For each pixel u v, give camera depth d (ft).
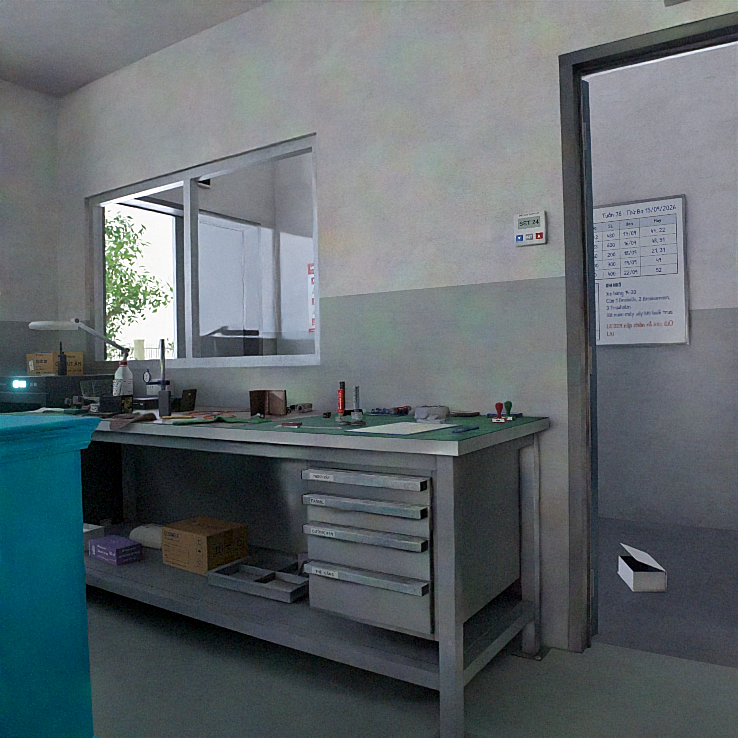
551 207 7.480
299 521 9.657
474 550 6.339
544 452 7.579
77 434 4.839
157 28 10.514
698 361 12.739
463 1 8.036
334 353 9.244
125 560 9.042
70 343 12.910
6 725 4.187
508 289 7.792
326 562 6.338
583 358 7.436
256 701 6.443
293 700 6.459
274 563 8.867
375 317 8.851
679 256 12.860
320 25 9.294
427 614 5.713
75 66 11.735
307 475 6.288
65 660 4.727
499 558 6.885
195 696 6.545
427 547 5.686
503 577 6.979
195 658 7.433
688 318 12.798
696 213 12.700
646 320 13.239
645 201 13.180
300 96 9.517
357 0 8.928
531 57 7.568
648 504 13.305
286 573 8.113
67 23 10.201
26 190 12.558
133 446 11.545
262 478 10.054
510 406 7.057
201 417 8.354
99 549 9.217
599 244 13.737
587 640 7.507
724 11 6.410
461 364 8.153
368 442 5.912
